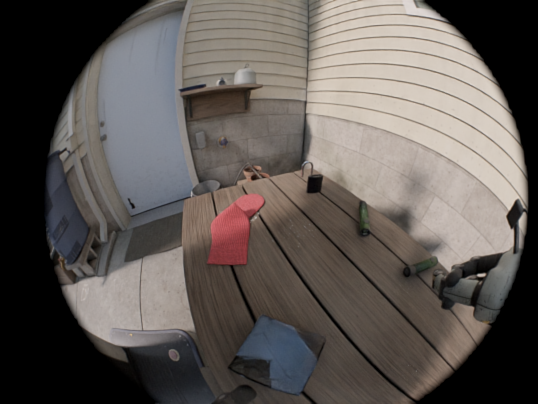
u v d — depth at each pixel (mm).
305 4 505
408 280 207
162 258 755
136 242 798
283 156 1493
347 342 138
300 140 1484
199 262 250
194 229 321
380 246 290
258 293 213
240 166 1319
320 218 371
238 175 1301
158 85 643
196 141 994
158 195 1139
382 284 214
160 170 1047
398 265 242
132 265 627
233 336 147
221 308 183
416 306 155
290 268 257
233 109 991
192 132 938
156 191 1109
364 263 258
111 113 462
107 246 618
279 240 312
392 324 144
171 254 799
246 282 229
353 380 77
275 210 394
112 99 395
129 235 840
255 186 493
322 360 118
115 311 276
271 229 337
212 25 450
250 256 275
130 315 333
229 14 424
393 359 86
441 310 120
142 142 819
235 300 198
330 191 479
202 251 273
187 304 552
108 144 577
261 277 239
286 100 1168
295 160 1595
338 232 331
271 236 322
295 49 876
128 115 605
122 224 840
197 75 696
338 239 314
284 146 1434
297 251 289
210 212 377
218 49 634
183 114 797
